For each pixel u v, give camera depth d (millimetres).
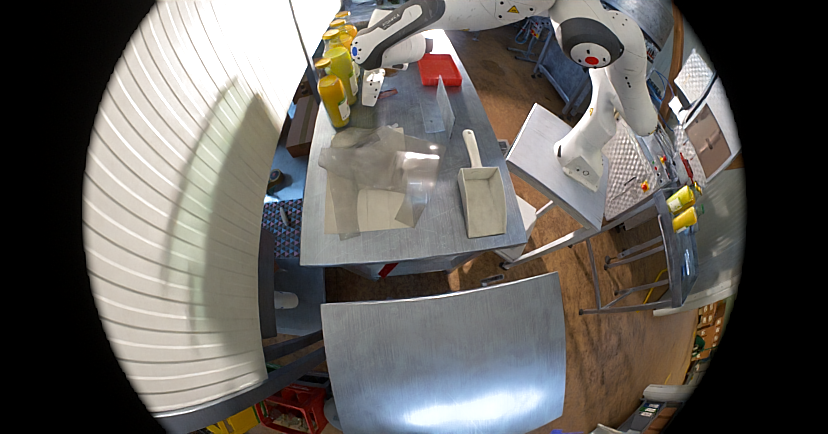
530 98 2018
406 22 265
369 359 287
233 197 356
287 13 442
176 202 189
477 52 2358
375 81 514
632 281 1261
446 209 514
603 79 328
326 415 628
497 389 265
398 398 261
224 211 323
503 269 1328
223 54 237
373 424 237
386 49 339
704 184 396
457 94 672
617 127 1066
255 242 429
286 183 1270
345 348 292
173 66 113
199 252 238
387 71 718
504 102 1946
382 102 646
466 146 531
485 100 1936
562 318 310
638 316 1116
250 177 424
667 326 967
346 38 503
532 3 164
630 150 978
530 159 607
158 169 143
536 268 1342
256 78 394
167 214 167
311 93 1499
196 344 164
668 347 822
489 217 507
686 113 440
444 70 725
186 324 160
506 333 305
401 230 492
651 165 800
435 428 236
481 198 524
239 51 288
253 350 315
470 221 502
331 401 667
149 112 97
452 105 648
